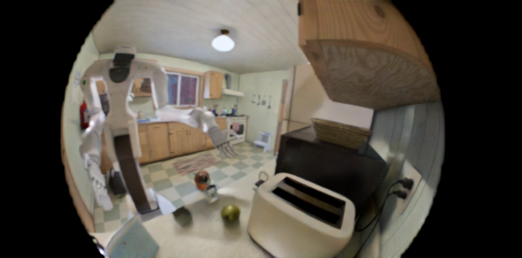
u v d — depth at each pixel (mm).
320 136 422
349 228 149
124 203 912
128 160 470
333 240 140
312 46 135
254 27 1263
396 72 95
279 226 213
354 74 185
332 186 345
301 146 406
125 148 443
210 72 2821
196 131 2651
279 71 3074
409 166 153
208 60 2659
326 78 267
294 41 1488
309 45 135
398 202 146
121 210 790
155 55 1880
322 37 110
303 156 405
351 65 153
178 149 2379
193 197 1449
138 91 1651
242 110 4139
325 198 258
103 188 161
